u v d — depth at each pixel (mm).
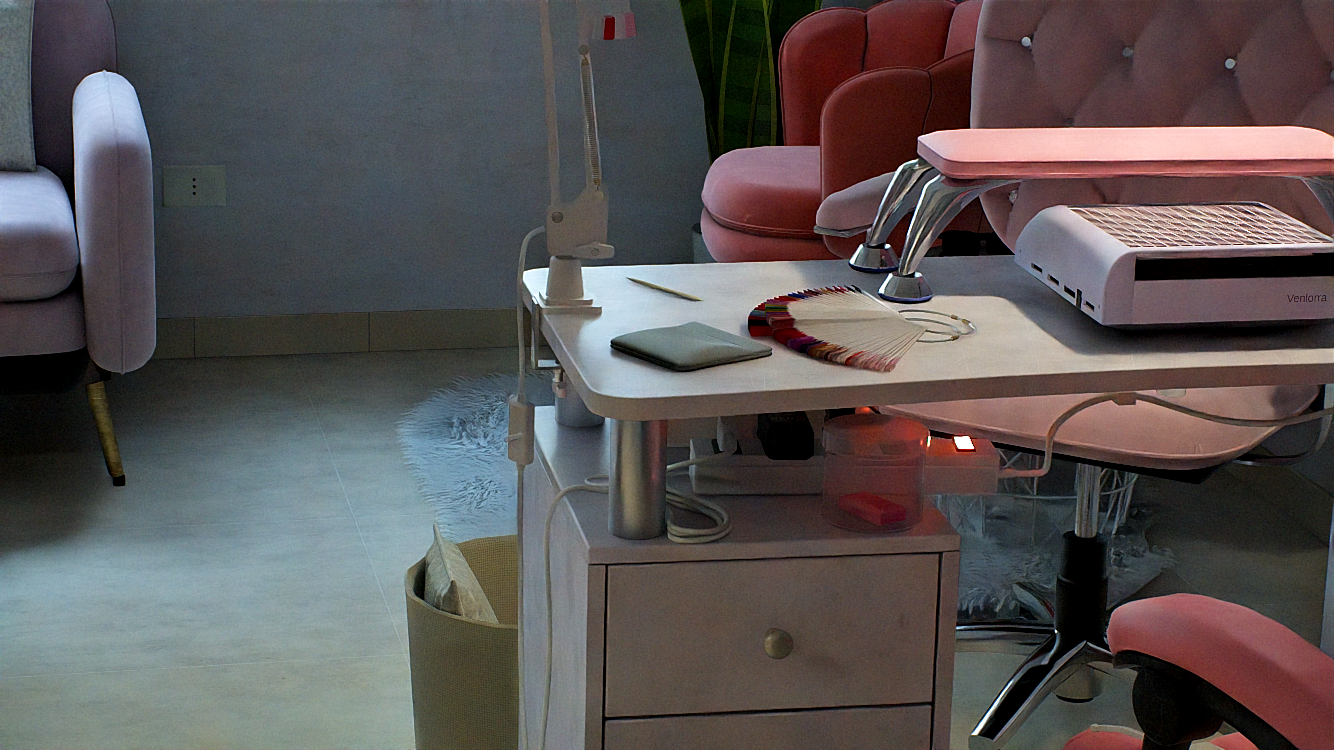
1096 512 3632
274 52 5257
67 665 3845
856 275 2834
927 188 2734
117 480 4599
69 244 4507
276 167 5315
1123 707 3793
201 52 5227
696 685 2510
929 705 2559
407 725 3672
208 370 5286
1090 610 3643
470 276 5454
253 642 3944
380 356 5410
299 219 5351
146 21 5190
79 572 4203
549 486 2688
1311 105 3566
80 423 4937
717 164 4841
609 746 2511
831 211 3540
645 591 2478
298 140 5310
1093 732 2276
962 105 4487
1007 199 3810
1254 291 2607
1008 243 3814
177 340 5349
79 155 4505
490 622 3329
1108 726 2266
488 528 4328
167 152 5262
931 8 5003
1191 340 2618
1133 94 3682
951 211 2727
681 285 2775
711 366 2486
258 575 4209
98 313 4486
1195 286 2594
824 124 4489
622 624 2482
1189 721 2088
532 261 5474
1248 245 2607
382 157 5354
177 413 5010
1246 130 2839
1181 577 4302
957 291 2780
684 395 2400
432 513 4508
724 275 2820
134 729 3638
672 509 2564
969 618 4086
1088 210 2739
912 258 2734
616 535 2484
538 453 2759
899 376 2473
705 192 4822
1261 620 2047
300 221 5352
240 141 5287
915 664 2543
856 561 2506
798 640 2516
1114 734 2253
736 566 2487
